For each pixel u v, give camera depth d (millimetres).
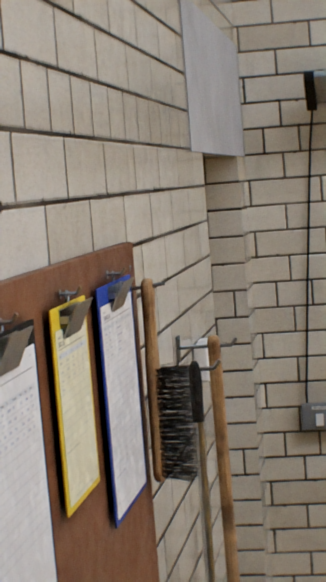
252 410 3842
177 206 2488
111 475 1592
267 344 4044
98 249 1727
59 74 1560
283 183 3981
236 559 2384
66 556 1372
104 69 1845
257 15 3940
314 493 4067
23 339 1168
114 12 1951
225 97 3510
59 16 1578
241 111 3972
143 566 1809
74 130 1625
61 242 1519
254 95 3969
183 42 2708
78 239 1610
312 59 3923
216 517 2786
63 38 1593
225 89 3524
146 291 1829
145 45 2226
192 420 1866
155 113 2290
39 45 1468
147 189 2153
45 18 1504
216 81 3307
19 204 1342
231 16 3898
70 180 1586
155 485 2050
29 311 1290
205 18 3152
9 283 1224
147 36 2254
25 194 1369
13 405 1172
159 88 2355
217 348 2344
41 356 1325
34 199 1405
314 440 4049
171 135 2469
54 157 1510
